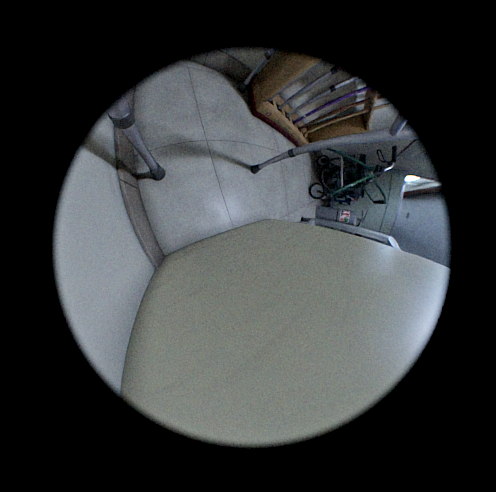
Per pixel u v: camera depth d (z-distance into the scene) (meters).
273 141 0.313
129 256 0.076
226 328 0.059
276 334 0.051
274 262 0.136
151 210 0.156
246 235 0.264
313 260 0.123
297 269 0.114
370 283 0.054
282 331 0.052
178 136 0.108
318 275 0.095
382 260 0.068
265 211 0.450
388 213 0.488
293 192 0.570
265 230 0.284
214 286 0.106
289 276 0.106
